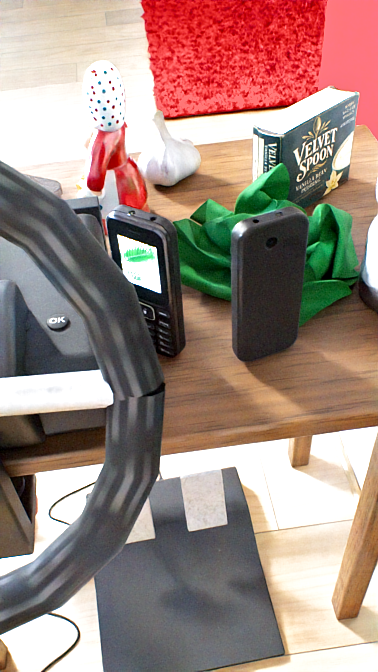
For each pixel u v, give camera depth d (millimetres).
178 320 440
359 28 1404
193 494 912
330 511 1049
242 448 1150
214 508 927
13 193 238
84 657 912
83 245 248
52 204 244
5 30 2830
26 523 445
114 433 278
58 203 246
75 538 298
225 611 928
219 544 984
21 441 392
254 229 377
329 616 930
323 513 1048
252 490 1087
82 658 912
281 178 509
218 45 2454
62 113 2188
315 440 1152
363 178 628
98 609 941
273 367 457
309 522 1038
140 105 2191
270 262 400
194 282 502
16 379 281
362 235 562
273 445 1150
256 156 549
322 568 982
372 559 786
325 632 914
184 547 982
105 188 553
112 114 513
